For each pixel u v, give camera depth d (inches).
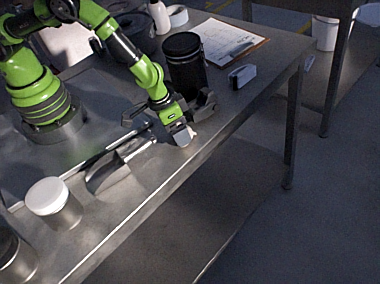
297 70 43.24
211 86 37.58
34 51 117.47
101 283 49.95
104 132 34.00
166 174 29.45
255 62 39.41
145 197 28.05
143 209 28.02
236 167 61.18
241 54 40.92
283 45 40.95
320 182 64.66
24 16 24.83
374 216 57.81
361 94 80.18
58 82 32.82
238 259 56.69
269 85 36.15
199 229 53.46
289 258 55.27
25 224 28.29
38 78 31.08
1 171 32.56
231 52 40.84
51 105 32.10
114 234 26.43
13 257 22.76
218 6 129.89
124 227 27.06
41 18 23.32
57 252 25.78
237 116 33.62
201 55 32.45
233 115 33.43
